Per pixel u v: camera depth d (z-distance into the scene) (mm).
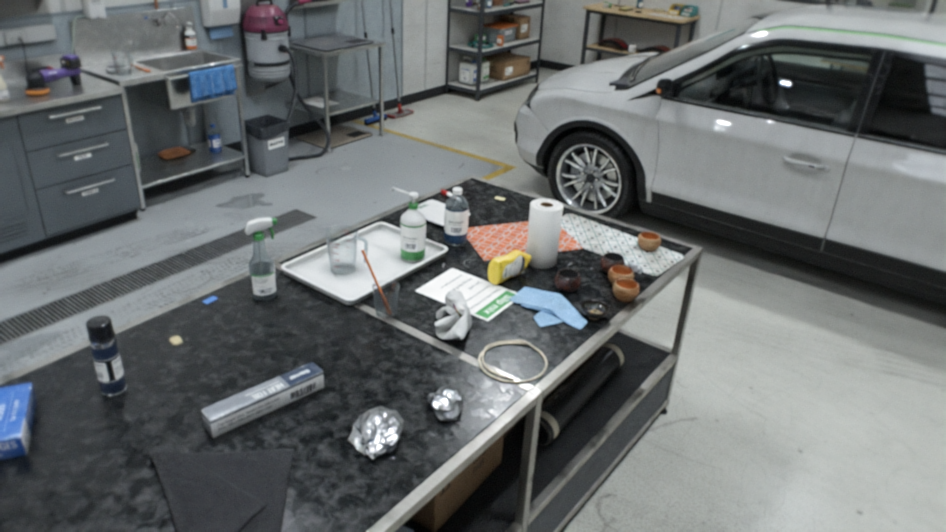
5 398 1750
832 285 4291
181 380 1939
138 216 4780
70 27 4579
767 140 3963
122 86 4442
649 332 3753
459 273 2537
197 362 2014
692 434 3052
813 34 3819
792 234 4077
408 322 2242
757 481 2816
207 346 2085
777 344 3696
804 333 3800
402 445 1749
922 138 4910
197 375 1962
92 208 4407
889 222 3745
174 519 1493
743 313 3961
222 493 1576
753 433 3071
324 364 2030
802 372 3483
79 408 1820
